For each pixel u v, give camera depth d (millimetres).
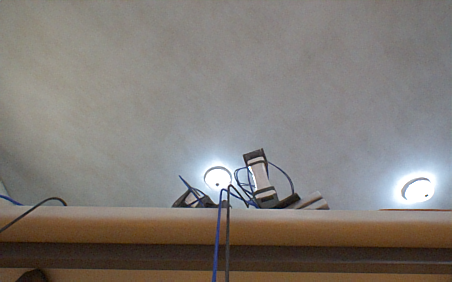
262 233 299
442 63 1604
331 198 2163
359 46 1560
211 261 282
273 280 344
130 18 1496
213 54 1592
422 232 295
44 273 341
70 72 1657
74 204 2226
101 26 1519
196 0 1447
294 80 1667
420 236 299
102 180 2093
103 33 1538
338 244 307
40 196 2185
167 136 1883
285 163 1991
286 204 378
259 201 542
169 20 1499
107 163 2009
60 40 1560
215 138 1888
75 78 1676
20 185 2128
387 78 1655
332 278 340
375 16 1478
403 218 302
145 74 1658
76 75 1666
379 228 294
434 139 1873
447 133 1847
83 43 1568
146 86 1698
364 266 283
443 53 1575
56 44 1572
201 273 338
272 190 562
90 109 1783
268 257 287
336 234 298
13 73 1664
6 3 1464
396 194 2134
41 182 2110
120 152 1957
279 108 1765
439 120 1797
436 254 295
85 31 1534
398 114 1778
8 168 2043
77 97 1741
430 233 296
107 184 2113
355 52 1577
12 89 1718
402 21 1489
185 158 1978
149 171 2043
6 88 1715
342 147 1914
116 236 304
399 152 1931
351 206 2205
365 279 341
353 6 1454
